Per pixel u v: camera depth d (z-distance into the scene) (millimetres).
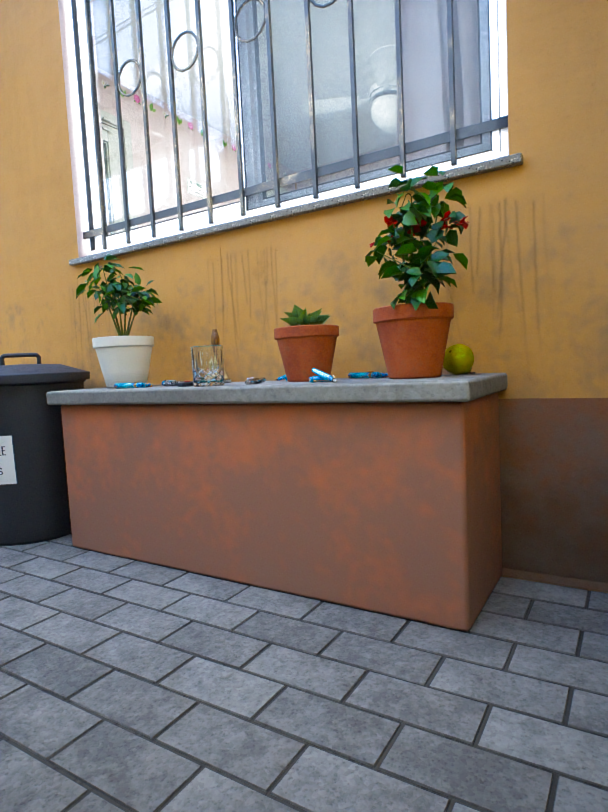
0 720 822
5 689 904
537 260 1168
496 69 1214
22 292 2178
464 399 943
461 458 985
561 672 874
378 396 1028
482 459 1096
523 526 1232
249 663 949
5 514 1670
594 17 1073
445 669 899
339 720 783
